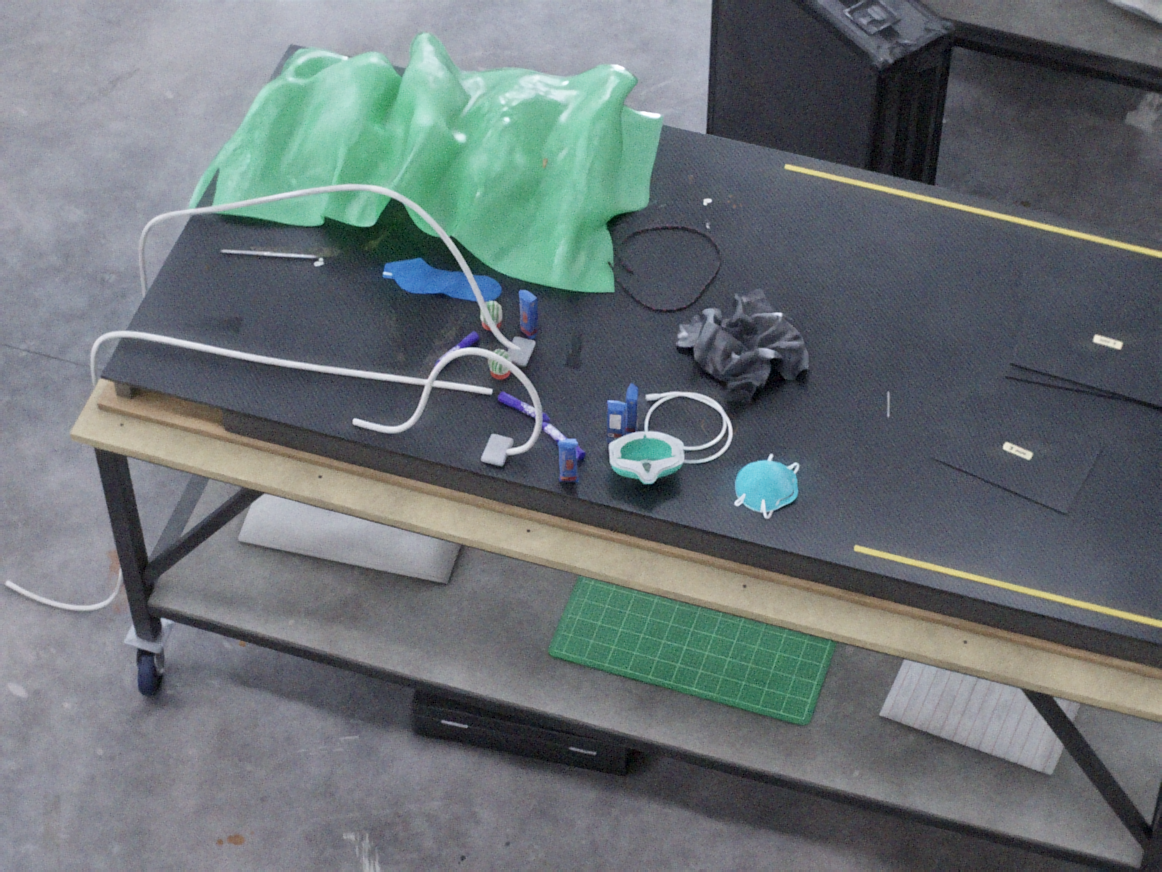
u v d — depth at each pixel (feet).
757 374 18.134
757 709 19.234
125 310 23.092
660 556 17.656
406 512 17.881
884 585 17.242
